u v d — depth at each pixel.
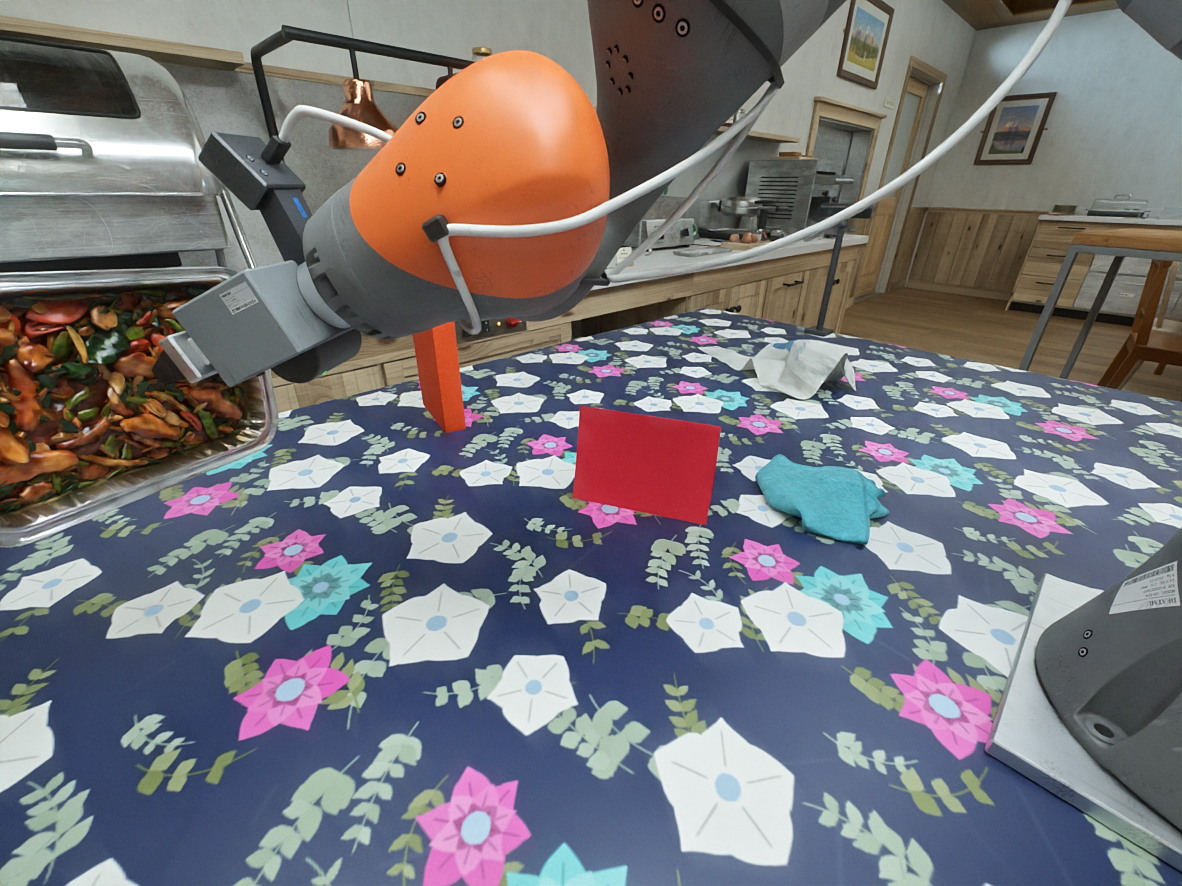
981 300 5.600
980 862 0.314
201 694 0.409
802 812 0.338
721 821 0.333
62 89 1.021
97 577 0.527
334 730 0.384
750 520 0.633
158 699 0.405
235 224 1.075
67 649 0.447
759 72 0.290
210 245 1.020
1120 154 4.721
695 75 0.282
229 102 1.360
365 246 0.297
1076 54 4.726
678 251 2.134
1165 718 0.327
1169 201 4.600
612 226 0.377
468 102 0.262
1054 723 0.380
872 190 4.644
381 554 0.566
